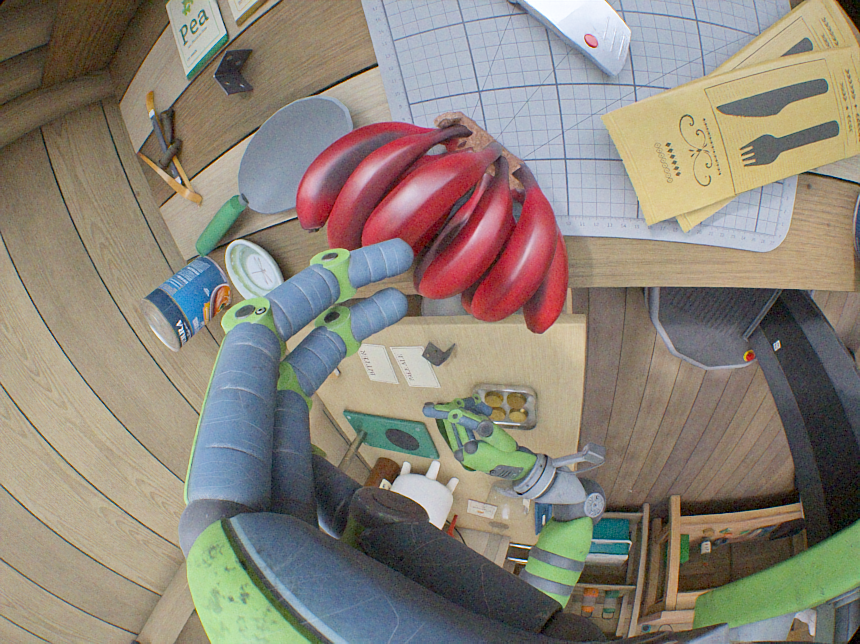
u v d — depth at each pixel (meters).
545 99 0.160
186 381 0.487
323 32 0.170
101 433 0.328
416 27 0.152
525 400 0.476
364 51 0.175
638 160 0.140
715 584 1.271
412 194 0.139
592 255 0.216
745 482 1.305
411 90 0.184
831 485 0.208
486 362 0.465
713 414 1.151
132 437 0.379
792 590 0.109
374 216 0.151
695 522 1.420
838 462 0.211
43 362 0.248
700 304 0.689
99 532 0.280
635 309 1.051
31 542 0.156
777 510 1.081
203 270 0.378
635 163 0.142
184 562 0.406
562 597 0.291
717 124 0.101
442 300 0.976
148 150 0.305
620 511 1.981
